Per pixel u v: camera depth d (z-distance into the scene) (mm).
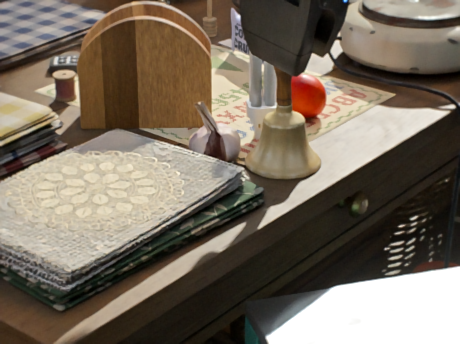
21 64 1432
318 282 1903
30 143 1154
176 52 1197
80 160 1081
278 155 1119
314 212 1096
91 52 1193
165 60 1201
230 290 1125
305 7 995
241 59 1448
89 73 1204
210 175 1055
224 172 1050
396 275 2104
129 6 1230
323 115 1272
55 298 890
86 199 997
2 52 1416
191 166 1069
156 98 1221
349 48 1409
